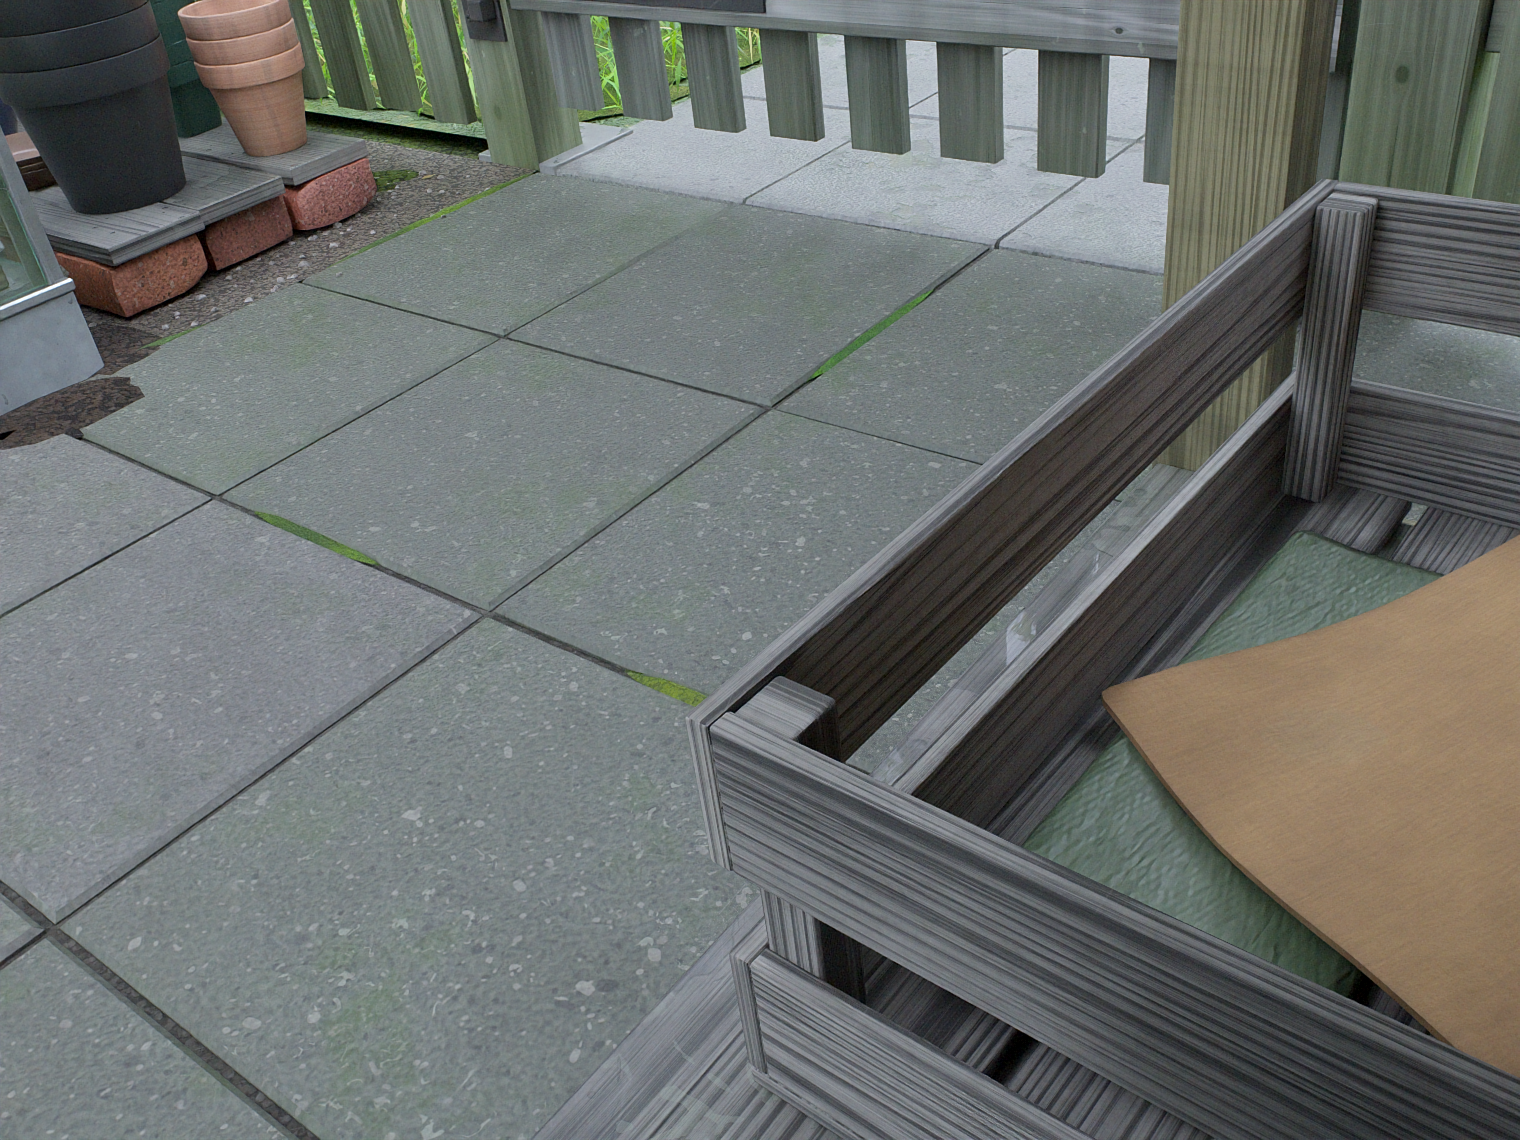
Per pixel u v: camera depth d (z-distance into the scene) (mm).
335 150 1736
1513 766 479
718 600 995
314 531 1141
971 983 358
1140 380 539
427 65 1892
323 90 2084
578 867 794
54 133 1551
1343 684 568
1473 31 1104
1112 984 321
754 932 444
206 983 752
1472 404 665
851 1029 412
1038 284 1390
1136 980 314
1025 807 559
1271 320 637
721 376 1292
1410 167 1185
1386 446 697
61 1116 692
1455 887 438
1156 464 784
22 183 1352
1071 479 516
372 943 763
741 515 1087
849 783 354
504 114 1849
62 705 977
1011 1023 356
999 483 471
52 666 1018
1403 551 673
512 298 1501
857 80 1535
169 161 1633
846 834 361
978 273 1428
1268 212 675
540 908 772
